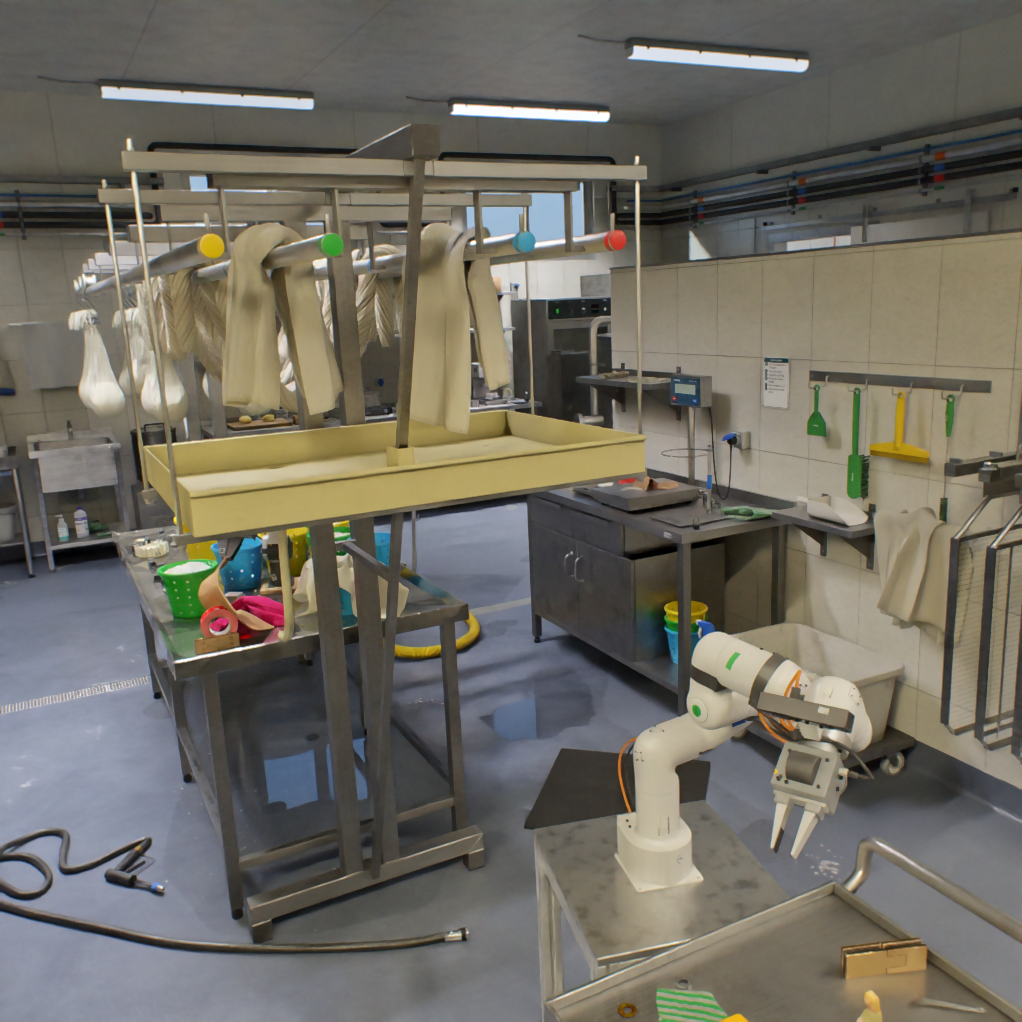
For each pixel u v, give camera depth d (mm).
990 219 6350
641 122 9075
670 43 6181
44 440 7269
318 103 7583
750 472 4186
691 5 5449
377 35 5751
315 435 2527
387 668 2467
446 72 6745
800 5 5564
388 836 2908
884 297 3415
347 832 2841
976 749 3340
